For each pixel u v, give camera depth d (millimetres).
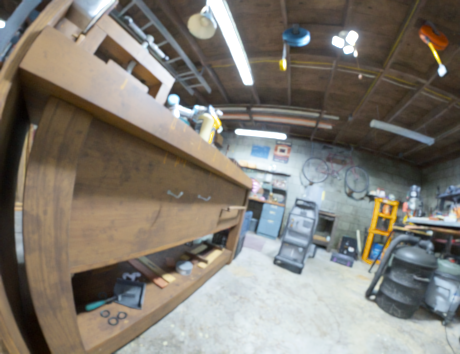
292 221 1589
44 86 102
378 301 763
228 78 2191
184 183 556
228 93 2630
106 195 286
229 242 1418
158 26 1046
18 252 405
